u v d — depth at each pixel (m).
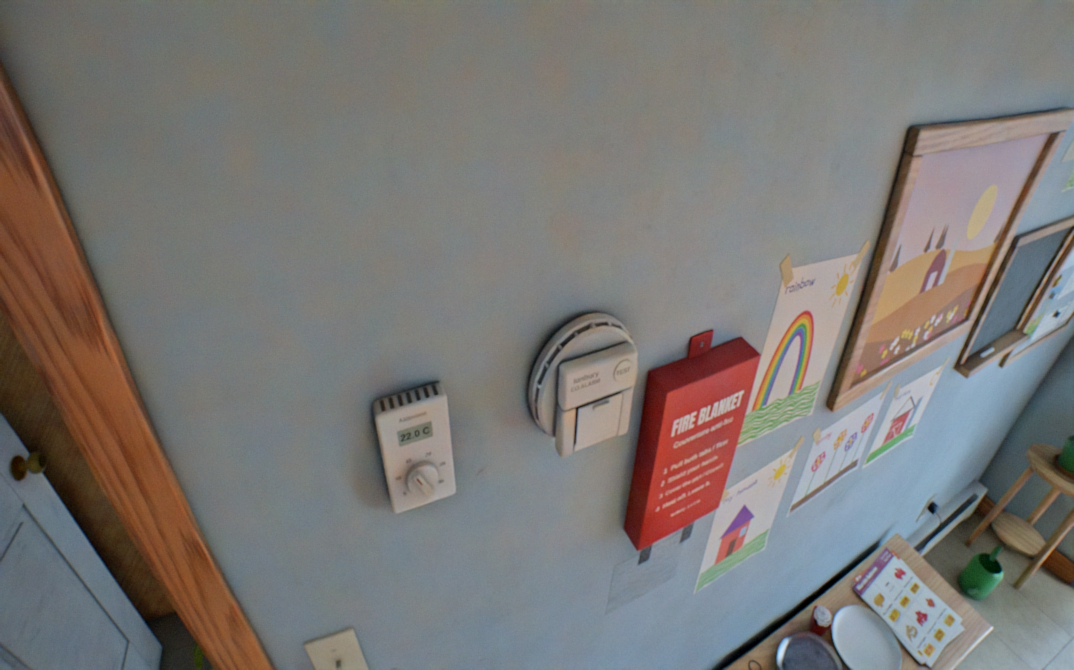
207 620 0.495
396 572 0.604
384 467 0.498
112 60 0.280
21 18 0.253
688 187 0.531
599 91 0.441
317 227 0.392
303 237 0.390
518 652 0.817
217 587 0.482
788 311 0.711
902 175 0.682
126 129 0.300
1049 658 1.679
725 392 0.652
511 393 0.553
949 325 1.042
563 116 0.438
